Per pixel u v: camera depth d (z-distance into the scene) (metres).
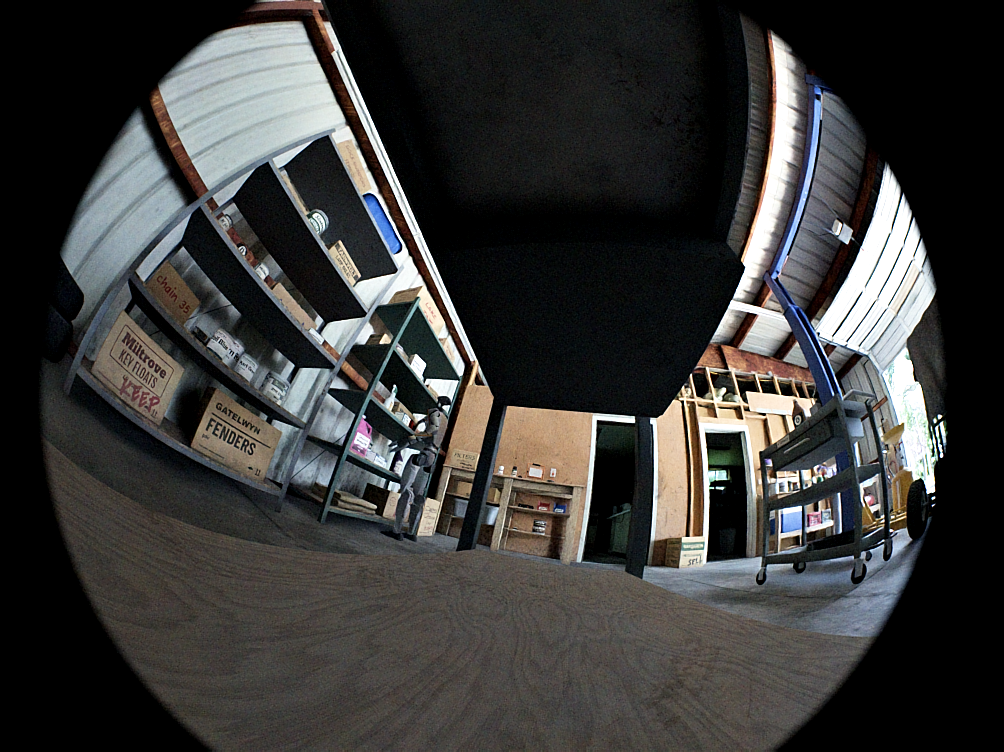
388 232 1.633
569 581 0.426
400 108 0.234
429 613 0.167
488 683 0.080
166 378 0.436
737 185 0.192
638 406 0.692
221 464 0.659
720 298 0.324
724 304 0.329
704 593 0.821
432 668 0.086
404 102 0.235
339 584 0.158
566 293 0.432
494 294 0.473
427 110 0.259
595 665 0.101
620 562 2.903
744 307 2.825
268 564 0.122
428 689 0.065
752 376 3.310
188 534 0.074
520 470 3.531
